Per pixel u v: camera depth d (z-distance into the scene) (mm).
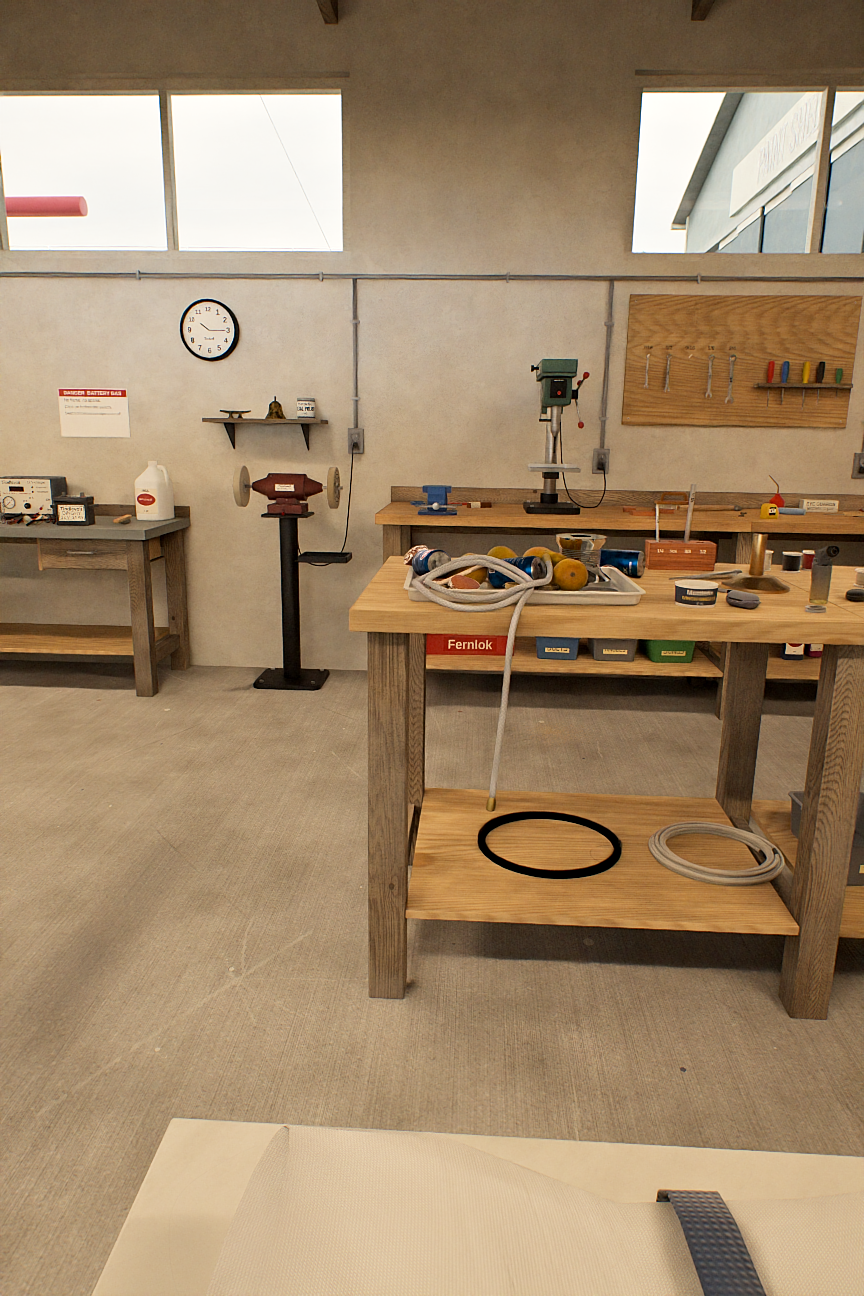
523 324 4108
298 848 2592
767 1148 1520
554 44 3822
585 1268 360
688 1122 1575
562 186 3956
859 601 1810
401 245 4055
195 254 4173
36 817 2773
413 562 1942
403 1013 1860
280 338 4186
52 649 4028
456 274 4072
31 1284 1258
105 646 4094
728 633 1627
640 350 4088
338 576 4452
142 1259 476
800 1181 533
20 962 2017
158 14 3882
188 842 2620
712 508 4054
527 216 3995
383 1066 1703
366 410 4245
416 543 4388
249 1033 1791
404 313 4127
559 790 3048
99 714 3789
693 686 4357
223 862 2501
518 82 3865
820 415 4112
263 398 4259
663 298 4028
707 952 2098
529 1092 1641
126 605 4554
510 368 4160
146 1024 1813
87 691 4120
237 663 4596
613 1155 550
